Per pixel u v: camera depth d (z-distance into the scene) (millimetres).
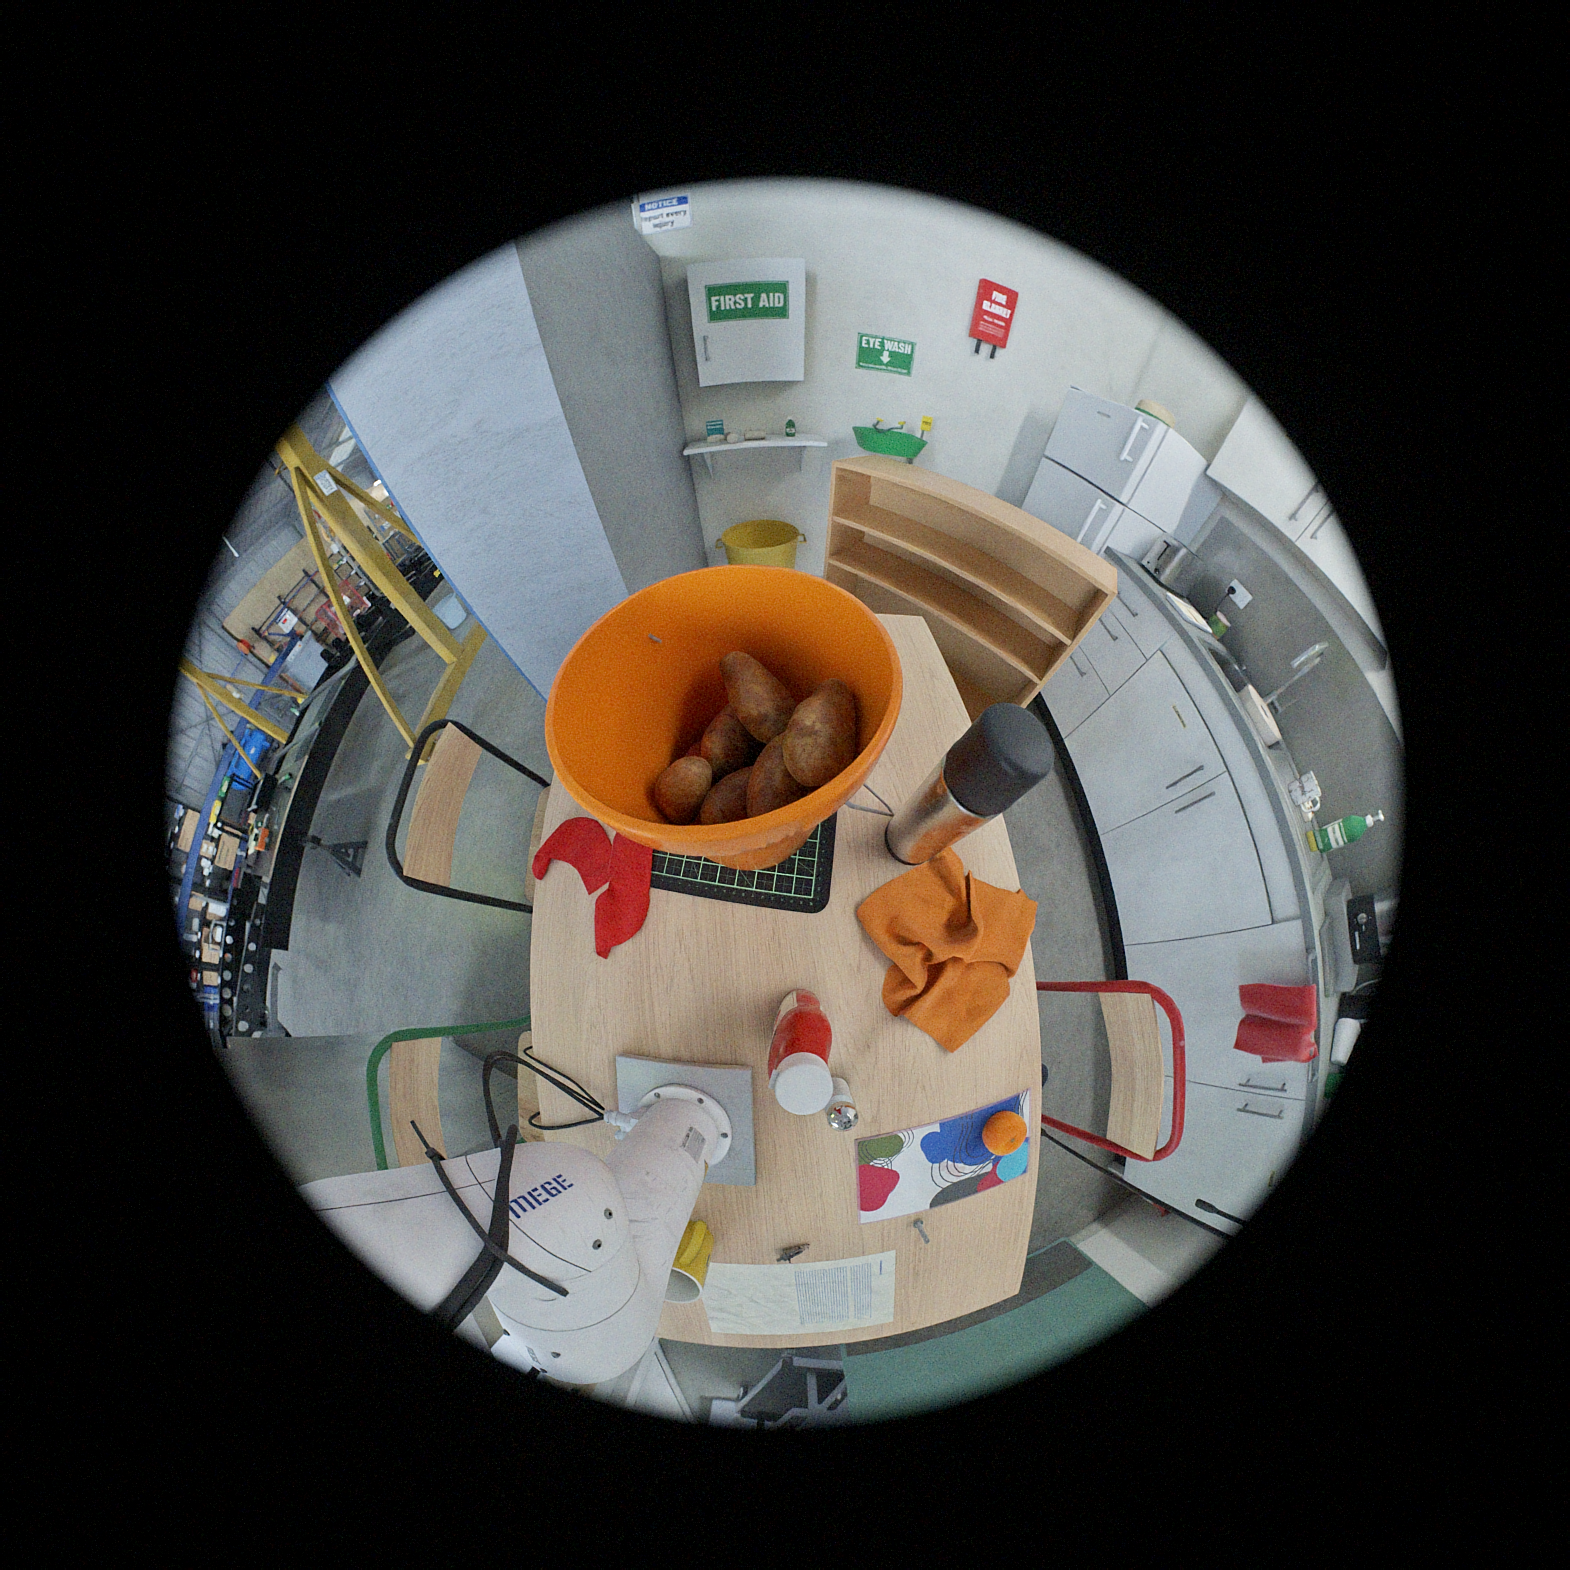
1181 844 659
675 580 255
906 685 556
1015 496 1152
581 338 183
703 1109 290
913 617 638
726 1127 282
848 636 261
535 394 201
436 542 352
